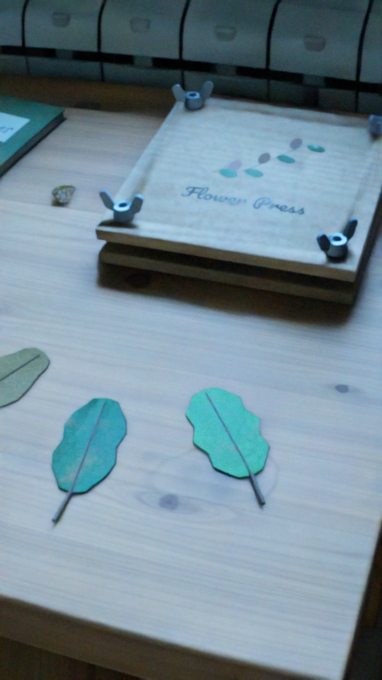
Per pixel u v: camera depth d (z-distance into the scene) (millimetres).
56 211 722
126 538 520
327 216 662
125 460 557
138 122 807
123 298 653
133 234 650
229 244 642
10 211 723
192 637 478
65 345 622
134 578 502
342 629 481
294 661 469
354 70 815
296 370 607
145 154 716
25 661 753
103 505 535
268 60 863
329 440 568
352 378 602
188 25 831
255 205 671
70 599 492
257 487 539
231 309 645
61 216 717
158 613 487
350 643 477
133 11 841
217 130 738
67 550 514
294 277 649
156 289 659
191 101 754
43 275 670
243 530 524
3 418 579
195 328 633
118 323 636
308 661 469
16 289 661
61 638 578
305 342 624
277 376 603
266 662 468
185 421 578
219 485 545
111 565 507
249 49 828
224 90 857
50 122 793
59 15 852
